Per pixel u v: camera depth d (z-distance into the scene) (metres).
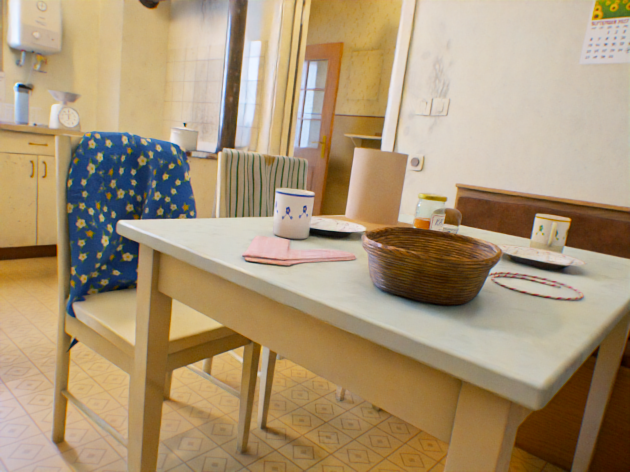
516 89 1.987
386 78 4.407
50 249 3.234
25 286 2.612
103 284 1.338
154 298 0.917
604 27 1.764
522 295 0.720
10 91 3.302
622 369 1.394
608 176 1.785
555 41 1.878
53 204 3.136
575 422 1.515
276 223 0.947
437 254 0.804
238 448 1.433
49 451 1.330
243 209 1.784
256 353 1.373
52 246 3.240
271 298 0.636
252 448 1.457
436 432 0.533
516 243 1.307
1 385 1.625
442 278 0.583
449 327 0.529
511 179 2.022
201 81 3.428
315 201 4.788
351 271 0.735
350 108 4.702
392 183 1.299
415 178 2.327
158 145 1.434
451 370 0.463
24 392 1.601
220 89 3.288
